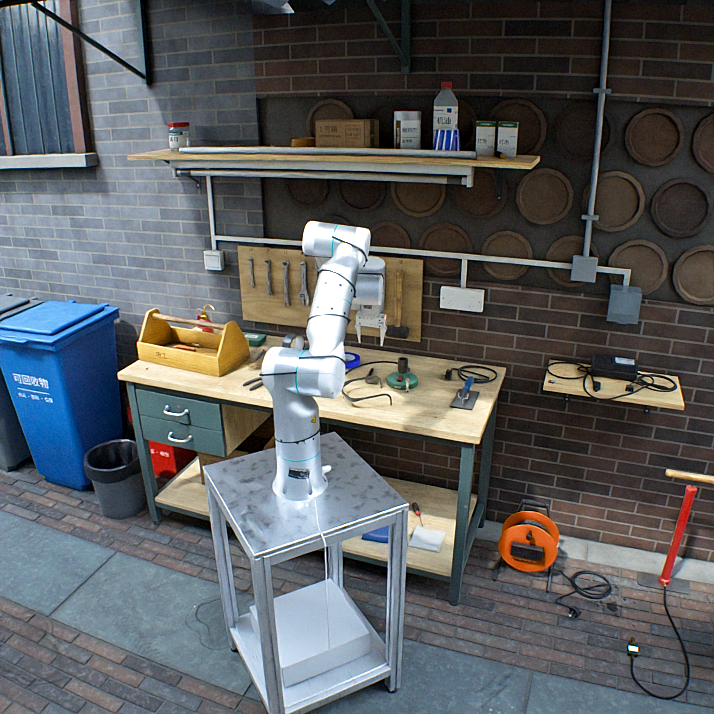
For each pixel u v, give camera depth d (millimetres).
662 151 2057
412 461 2916
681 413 2362
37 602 2395
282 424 1668
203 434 2536
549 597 2416
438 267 2530
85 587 2486
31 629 2260
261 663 1973
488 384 2415
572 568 2569
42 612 2346
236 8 2400
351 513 1677
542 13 2017
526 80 2124
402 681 2069
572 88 2078
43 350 2749
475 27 2116
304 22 2327
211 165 2403
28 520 2899
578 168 2192
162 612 2370
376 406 2260
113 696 2002
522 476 2732
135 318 3217
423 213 2458
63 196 3094
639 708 1909
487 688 2028
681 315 2228
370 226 2576
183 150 2430
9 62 2892
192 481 2937
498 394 2627
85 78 2781
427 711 1953
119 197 2965
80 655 2156
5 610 2344
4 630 2246
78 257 3209
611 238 2241
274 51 2415
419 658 2160
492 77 2163
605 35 1952
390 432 2204
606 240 2251
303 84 2426
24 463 3364
